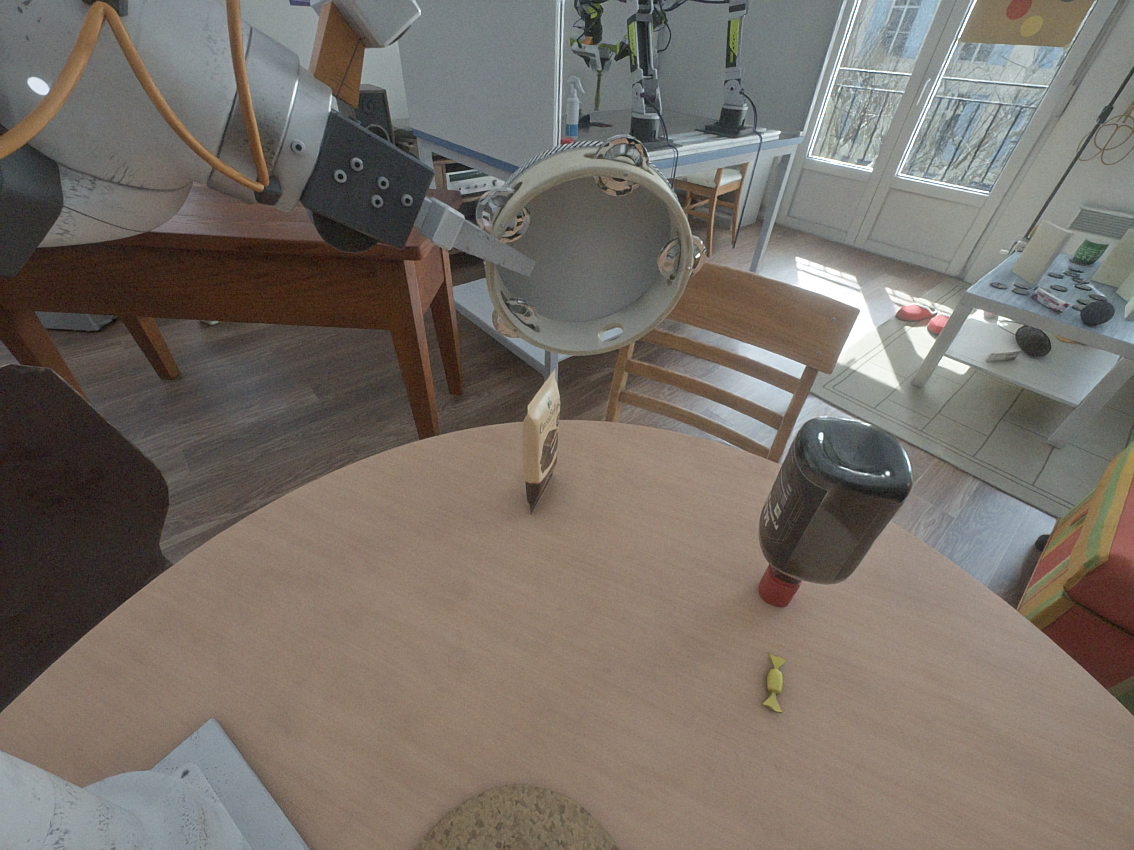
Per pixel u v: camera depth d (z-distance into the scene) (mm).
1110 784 419
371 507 616
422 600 522
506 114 1386
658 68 2426
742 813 392
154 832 302
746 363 903
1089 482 1747
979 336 2177
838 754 427
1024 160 2742
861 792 407
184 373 2043
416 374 1466
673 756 421
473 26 1352
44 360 1499
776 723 444
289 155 232
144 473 793
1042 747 438
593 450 714
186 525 1455
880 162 3245
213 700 440
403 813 384
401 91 2699
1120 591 958
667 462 701
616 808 391
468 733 428
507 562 562
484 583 540
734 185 3233
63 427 696
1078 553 1065
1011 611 541
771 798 401
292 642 483
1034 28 2549
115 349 2160
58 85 163
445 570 551
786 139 1973
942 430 1943
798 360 823
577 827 373
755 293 839
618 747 424
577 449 715
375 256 1206
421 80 1660
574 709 446
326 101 238
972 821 395
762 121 2150
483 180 2803
